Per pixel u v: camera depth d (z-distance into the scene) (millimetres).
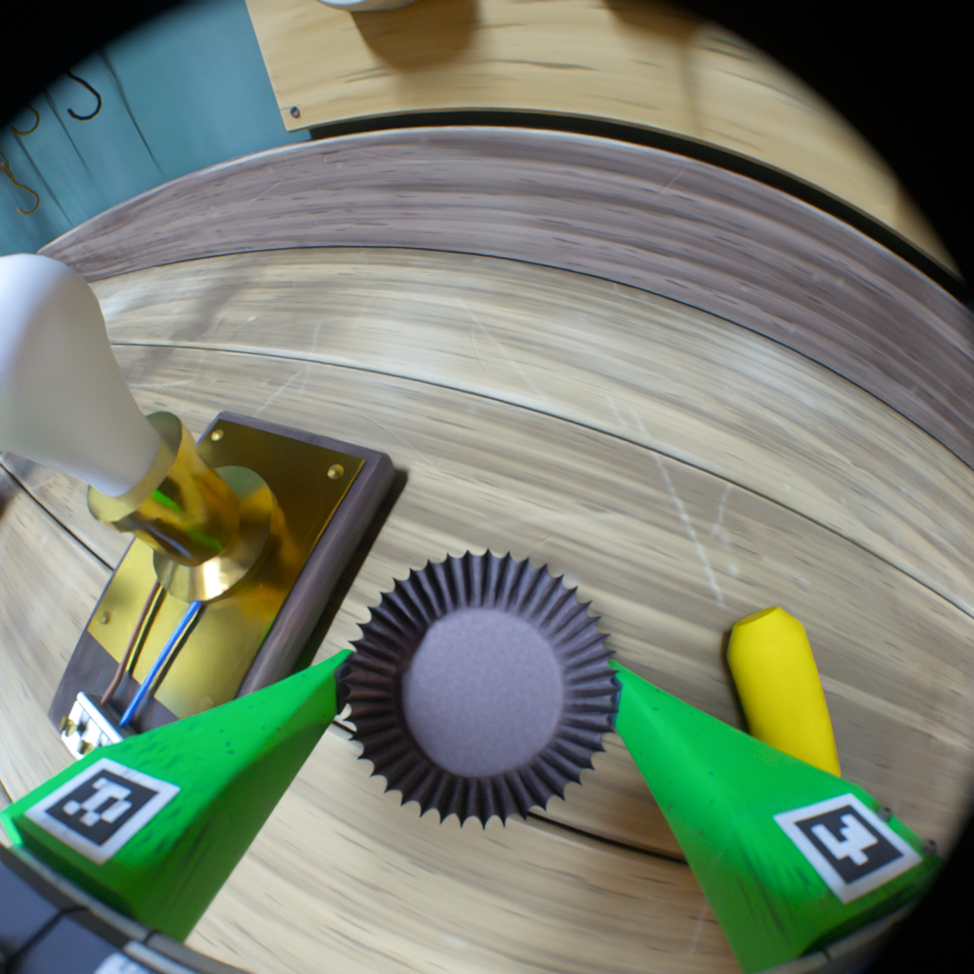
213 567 125
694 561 131
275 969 89
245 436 158
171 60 122
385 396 181
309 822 112
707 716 70
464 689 125
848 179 71
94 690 121
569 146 139
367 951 92
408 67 118
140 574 138
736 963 69
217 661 120
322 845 109
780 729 82
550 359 179
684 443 152
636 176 138
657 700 81
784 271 135
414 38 101
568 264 208
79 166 217
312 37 105
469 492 154
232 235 274
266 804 62
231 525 125
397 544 149
